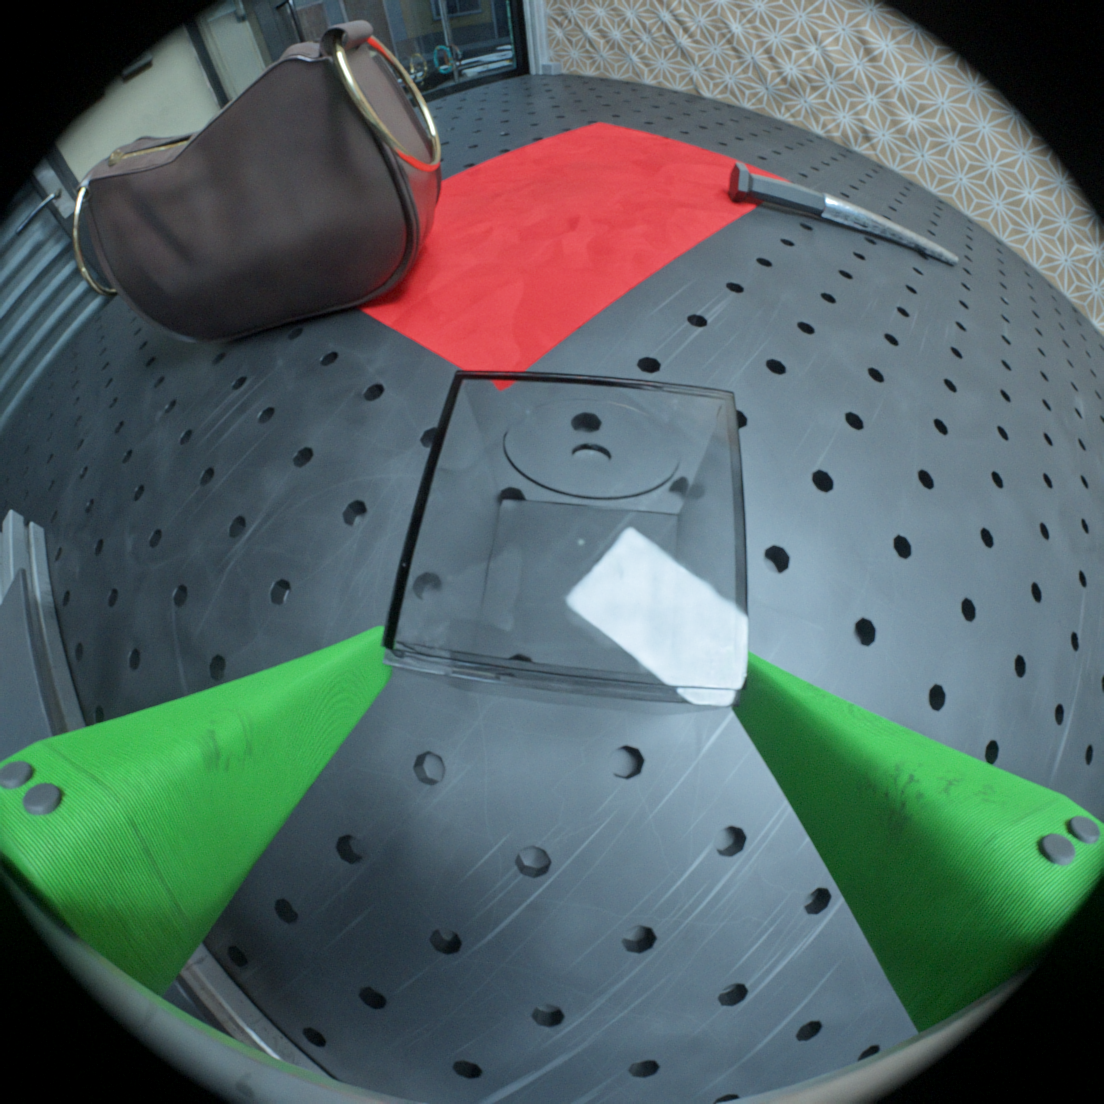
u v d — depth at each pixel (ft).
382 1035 0.336
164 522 0.654
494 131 1.259
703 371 0.687
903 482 0.592
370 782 0.485
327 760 0.214
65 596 0.621
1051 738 0.397
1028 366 0.706
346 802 0.475
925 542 0.552
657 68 1.504
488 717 0.511
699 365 0.693
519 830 0.458
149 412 0.785
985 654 0.475
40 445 0.847
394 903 0.423
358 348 0.764
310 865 0.440
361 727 0.511
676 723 0.495
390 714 0.517
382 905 0.422
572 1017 0.352
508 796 0.474
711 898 0.408
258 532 0.627
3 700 0.374
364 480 0.646
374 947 0.397
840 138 1.271
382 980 0.376
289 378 0.753
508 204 0.952
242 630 0.567
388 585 0.581
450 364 0.723
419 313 0.786
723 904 0.403
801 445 0.625
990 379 0.681
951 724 0.447
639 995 0.361
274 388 0.748
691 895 0.412
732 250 0.833
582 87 1.590
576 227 0.881
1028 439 0.616
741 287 0.781
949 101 0.708
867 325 0.735
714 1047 0.311
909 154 1.080
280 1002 0.345
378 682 0.294
